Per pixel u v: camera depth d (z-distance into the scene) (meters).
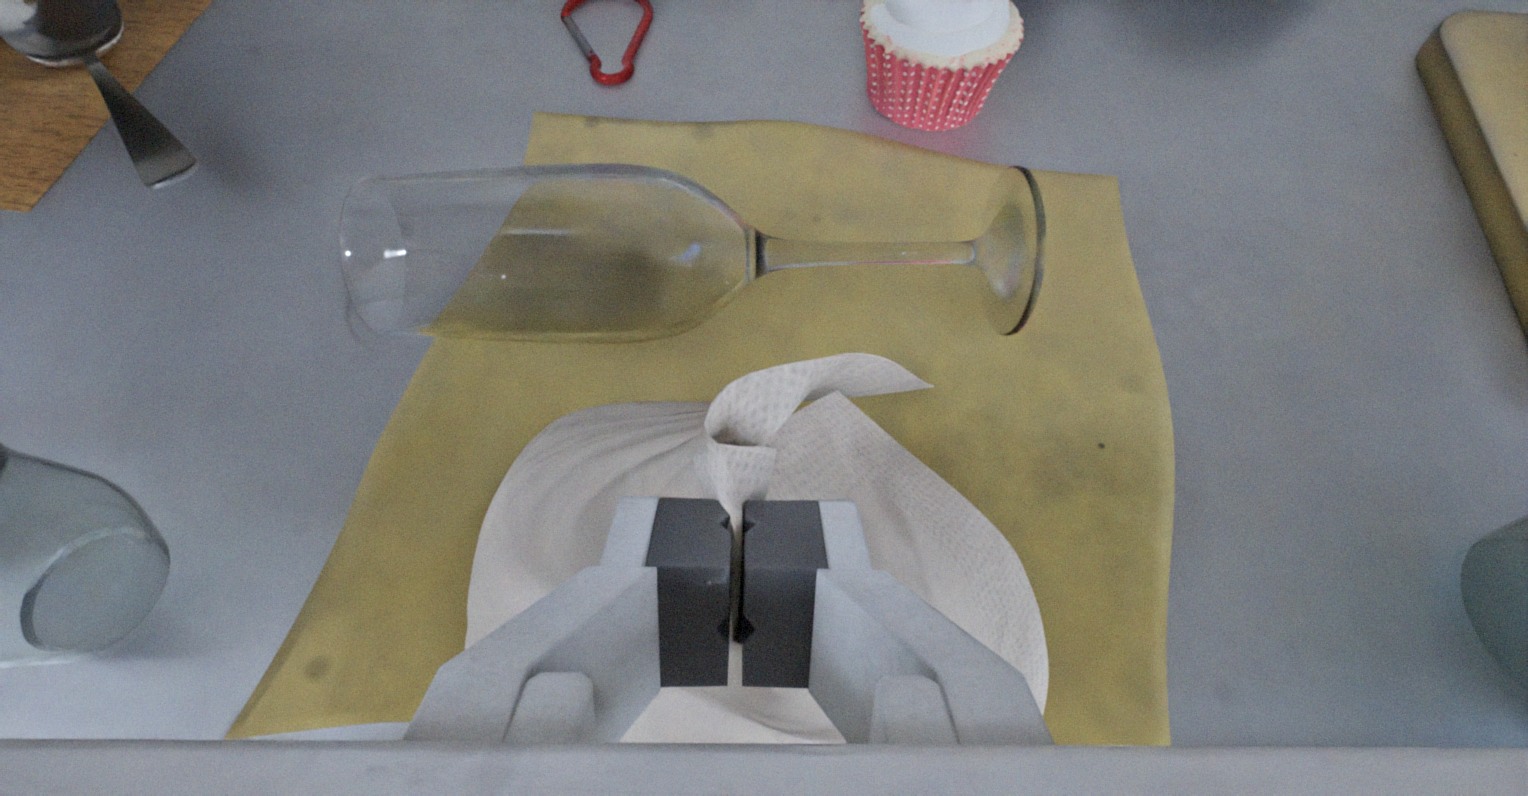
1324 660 0.220
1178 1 0.390
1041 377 0.269
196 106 0.339
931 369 0.270
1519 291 0.287
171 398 0.261
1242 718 0.212
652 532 0.088
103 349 0.271
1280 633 0.224
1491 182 0.308
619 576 0.080
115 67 0.350
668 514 0.092
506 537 0.190
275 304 0.282
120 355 0.270
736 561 0.089
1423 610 0.228
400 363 0.269
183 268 0.291
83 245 0.296
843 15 0.380
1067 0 0.389
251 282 0.287
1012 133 0.336
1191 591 0.230
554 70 0.355
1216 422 0.261
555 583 0.169
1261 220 0.311
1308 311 0.286
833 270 0.293
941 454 0.252
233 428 0.255
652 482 0.132
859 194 0.314
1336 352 0.277
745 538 0.088
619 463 0.151
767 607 0.085
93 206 0.307
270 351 0.271
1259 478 0.250
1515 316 0.286
